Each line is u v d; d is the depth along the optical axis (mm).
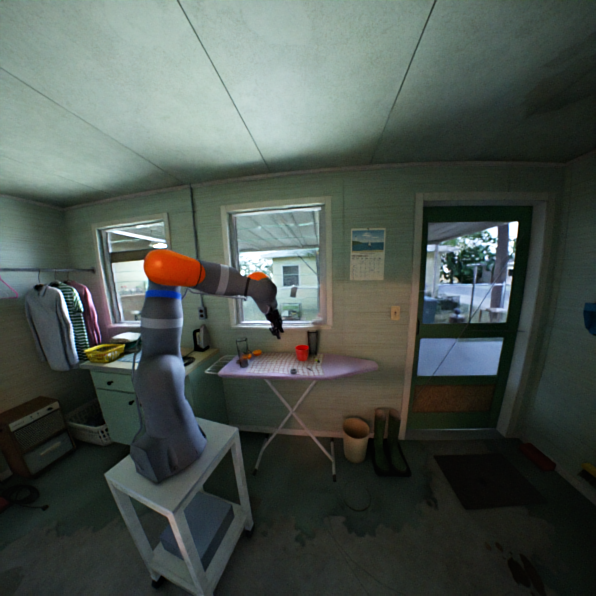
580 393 1066
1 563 758
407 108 800
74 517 986
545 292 1279
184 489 591
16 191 1202
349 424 1569
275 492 1226
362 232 1366
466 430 1637
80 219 1615
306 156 1170
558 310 1224
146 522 1014
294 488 1251
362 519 1047
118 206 1548
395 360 1504
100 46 482
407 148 1090
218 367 1647
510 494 1066
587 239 1032
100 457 1432
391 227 1338
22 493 1072
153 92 667
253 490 1240
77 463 1354
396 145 1065
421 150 1104
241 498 922
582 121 759
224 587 763
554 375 1240
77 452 1455
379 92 725
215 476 1336
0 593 679
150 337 618
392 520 1028
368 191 1313
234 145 1034
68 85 577
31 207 1377
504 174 1184
